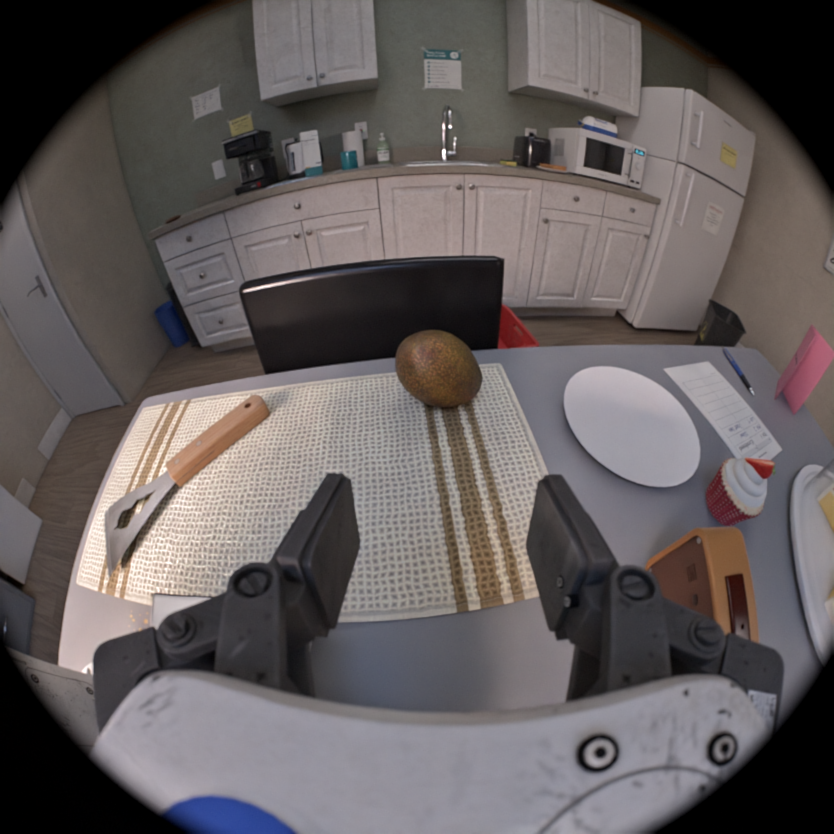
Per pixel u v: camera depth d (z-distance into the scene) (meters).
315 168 1.192
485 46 0.911
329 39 0.695
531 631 0.184
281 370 0.498
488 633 0.187
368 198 1.201
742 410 0.310
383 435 0.308
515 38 0.792
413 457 0.289
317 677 0.166
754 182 0.887
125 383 1.457
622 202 1.220
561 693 0.150
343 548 0.085
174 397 0.372
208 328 1.559
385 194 1.196
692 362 0.385
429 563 0.223
